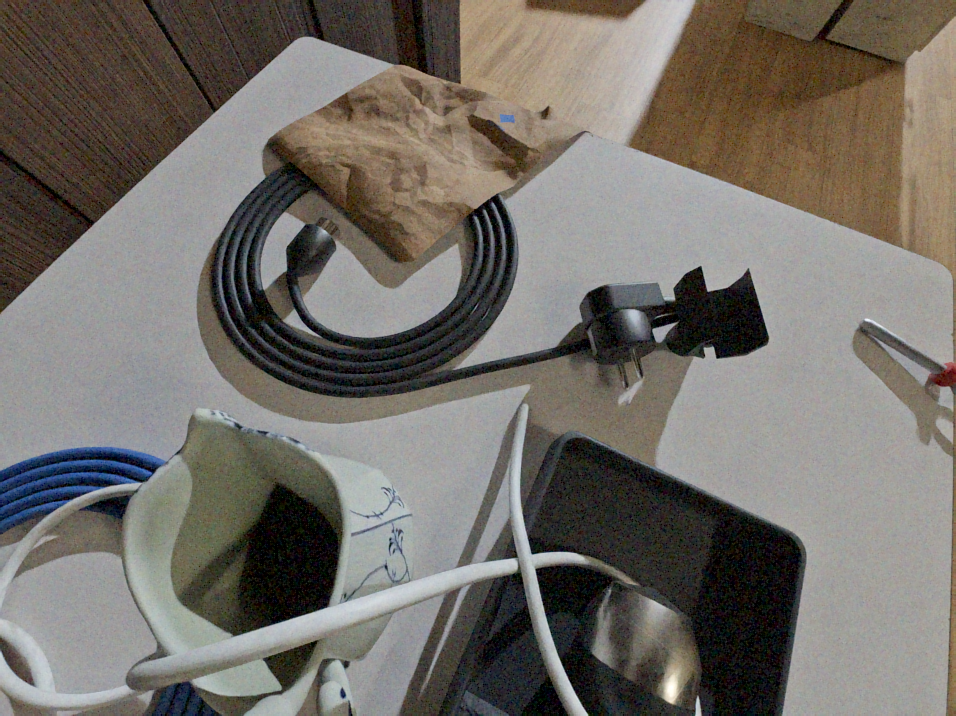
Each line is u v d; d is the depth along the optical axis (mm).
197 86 332
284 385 231
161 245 266
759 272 272
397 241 261
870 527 210
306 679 89
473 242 274
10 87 228
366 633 138
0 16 212
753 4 1603
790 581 176
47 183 263
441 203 268
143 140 306
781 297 264
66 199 276
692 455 223
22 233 262
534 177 299
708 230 284
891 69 1574
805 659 187
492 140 302
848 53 1604
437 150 293
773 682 161
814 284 269
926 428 232
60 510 191
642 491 211
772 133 1399
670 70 1517
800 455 224
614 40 1579
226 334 243
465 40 1550
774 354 248
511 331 249
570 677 179
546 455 210
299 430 222
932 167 1363
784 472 220
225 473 113
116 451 209
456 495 211
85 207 289
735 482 217
